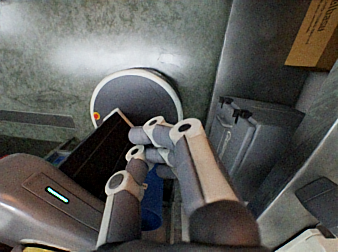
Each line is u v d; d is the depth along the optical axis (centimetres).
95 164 47.7
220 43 80.3
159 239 113.0
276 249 35.9
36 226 14.2
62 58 88.3
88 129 118.0
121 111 79.5
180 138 8.3
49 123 117.9
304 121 18.9
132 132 13.3
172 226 124.5
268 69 66.9
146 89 72.5
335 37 42.9
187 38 80.1
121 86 72.1
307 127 18.3
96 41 82.6
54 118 115.0
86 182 41.1
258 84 71.3
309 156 17.6
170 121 81.3
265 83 70.7
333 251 23.1
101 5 72.3
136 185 12.6
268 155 46.9
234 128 52.9
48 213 15.1
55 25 77.8
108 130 63.5
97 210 20.7
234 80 71.3
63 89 100.0
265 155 47.0
